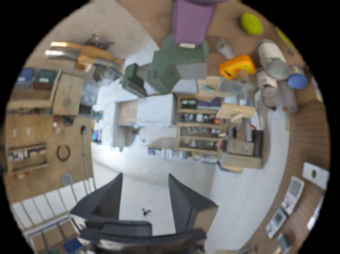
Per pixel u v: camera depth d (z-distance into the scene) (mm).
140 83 299
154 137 3430
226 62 221
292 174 172
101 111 4035
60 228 528
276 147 348
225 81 518
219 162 1198
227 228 784
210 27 96
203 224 62
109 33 430
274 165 355
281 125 289
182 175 3194
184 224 72
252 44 85
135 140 3759
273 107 323
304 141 104
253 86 430
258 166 507
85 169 1975
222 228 925
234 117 642
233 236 569
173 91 2264
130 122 3065
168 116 2420
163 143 3324
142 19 88
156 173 3575
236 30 69
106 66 779
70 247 376
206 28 69
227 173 1453
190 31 86
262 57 88
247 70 193
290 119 188
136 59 1051
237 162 577
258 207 414
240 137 873
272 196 306
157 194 3113
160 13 71
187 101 2465
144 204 2525
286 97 142
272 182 344
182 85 1903
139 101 2706
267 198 349
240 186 840
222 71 260
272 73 96
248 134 564
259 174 523
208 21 51
